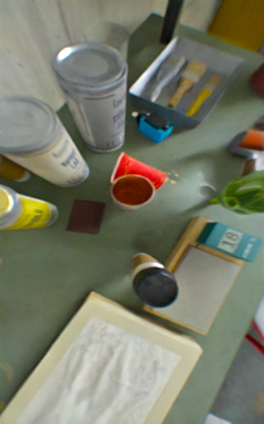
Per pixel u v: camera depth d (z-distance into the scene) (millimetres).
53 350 192
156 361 193
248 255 201
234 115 297
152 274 136
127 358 193
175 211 257
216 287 210
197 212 259
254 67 321
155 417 186
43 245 237
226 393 936
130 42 315
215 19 766
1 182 250
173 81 300
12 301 221
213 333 228
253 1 672
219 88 303
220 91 297
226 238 203
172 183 266
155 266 149
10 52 177
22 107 135
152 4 328
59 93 268
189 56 302
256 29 745
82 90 143
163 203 259
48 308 222
